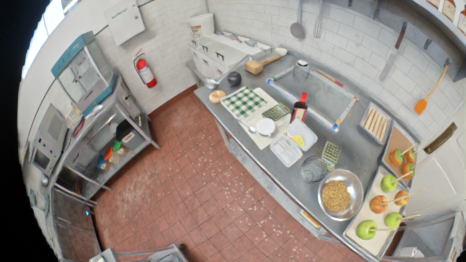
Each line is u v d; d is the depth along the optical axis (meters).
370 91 0.651
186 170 1.332
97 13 0.405
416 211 0.526
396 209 0.312
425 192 0.440
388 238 0.247
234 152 1.218
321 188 0.406
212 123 1.690
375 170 0.438
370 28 0.441
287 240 0.922
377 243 0.254
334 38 0.647
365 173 0.438
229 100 0.688
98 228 0.648
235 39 1.181
